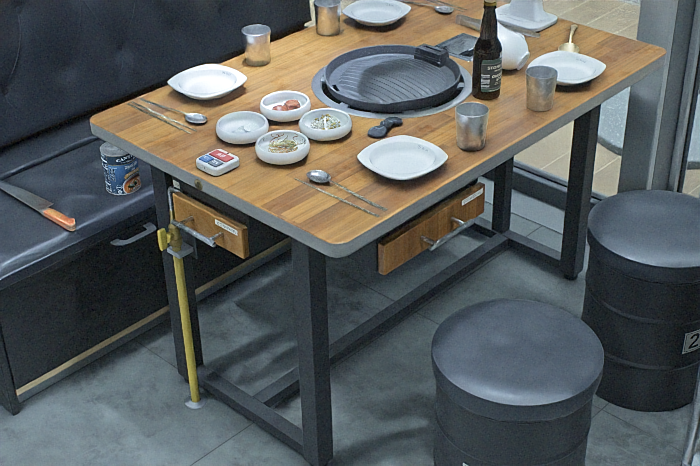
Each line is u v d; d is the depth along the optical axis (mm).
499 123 2438
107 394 2796
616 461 2558
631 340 2604
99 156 2947
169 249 2523
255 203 2171
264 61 2726
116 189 2764
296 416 2712
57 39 2974
